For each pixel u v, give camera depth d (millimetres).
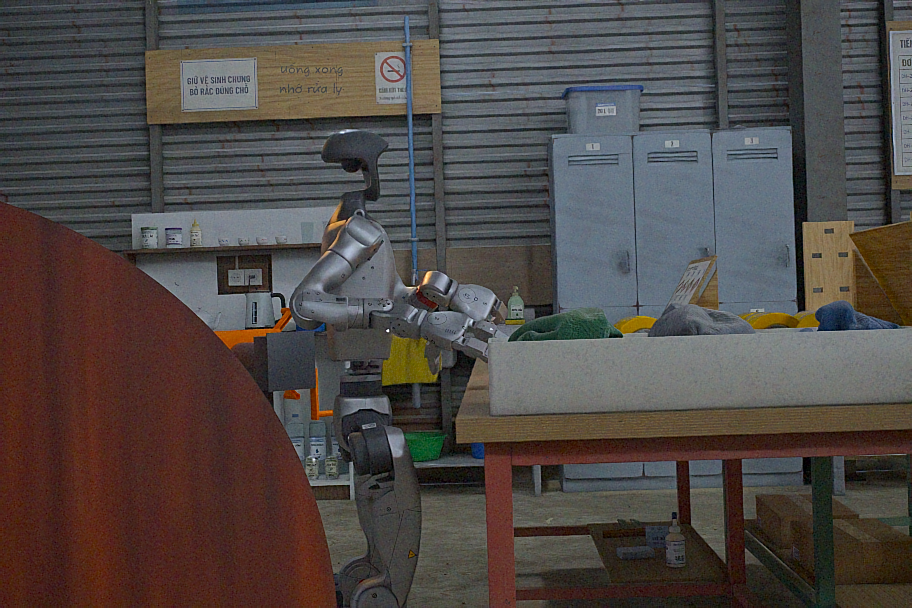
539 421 1817
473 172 6790
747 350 1825
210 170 6829
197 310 6478
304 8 6835
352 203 2576
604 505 5812
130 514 663
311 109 6724
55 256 651
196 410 676
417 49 6708
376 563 2691
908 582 3262
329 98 6721
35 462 646
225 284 6718
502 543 1849
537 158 6781
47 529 648
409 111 6670
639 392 1829
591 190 6229
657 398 1828
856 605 3043
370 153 2559
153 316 668
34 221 648
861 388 1820
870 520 3578
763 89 6754
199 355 677
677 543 3546
